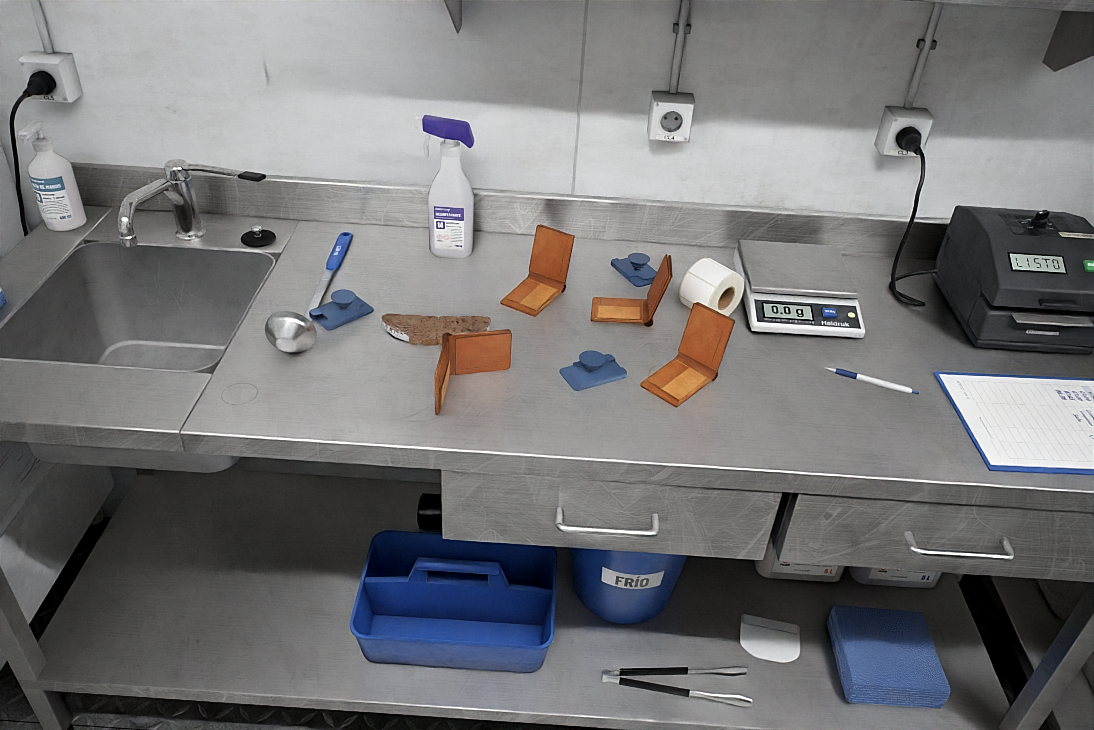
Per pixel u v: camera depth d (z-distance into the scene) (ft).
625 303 5.026
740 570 6.414
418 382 4.395
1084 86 5.086
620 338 4.790
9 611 5.106
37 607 6.214
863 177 5.475
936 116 5.227
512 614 5.862
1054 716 5.596
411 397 4.299
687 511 4.207
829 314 4.874
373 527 6.568
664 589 5.808
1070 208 5.540
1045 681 5.045
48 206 5.295
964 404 4.452
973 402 4.468
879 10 4.886
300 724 6.060
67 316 5.195
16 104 4.906
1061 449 4.208
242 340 4.603
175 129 5.479
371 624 5.858
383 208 5.597
